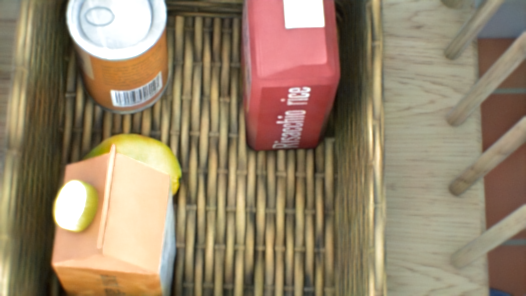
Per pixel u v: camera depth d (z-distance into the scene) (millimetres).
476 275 1006
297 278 991
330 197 1017
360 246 916
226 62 1055
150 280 816
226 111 1039
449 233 1018
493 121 1549
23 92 907
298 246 1001
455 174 1036
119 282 827
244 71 998
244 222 1006
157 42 946
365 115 930
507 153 931
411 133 1047
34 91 940
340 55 1049
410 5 1090
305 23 893
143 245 791
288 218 1009
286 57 886
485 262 1012
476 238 963
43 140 970
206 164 1022
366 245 895
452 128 1051
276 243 1001
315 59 884
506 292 1464
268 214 1009
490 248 947
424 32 1081
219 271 990
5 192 877
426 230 1018
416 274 1004
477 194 1031
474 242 963
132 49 939
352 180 962
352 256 942
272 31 898
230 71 1052
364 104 936
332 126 1039
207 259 993
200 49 1058
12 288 875
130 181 792
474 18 1011
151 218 801
